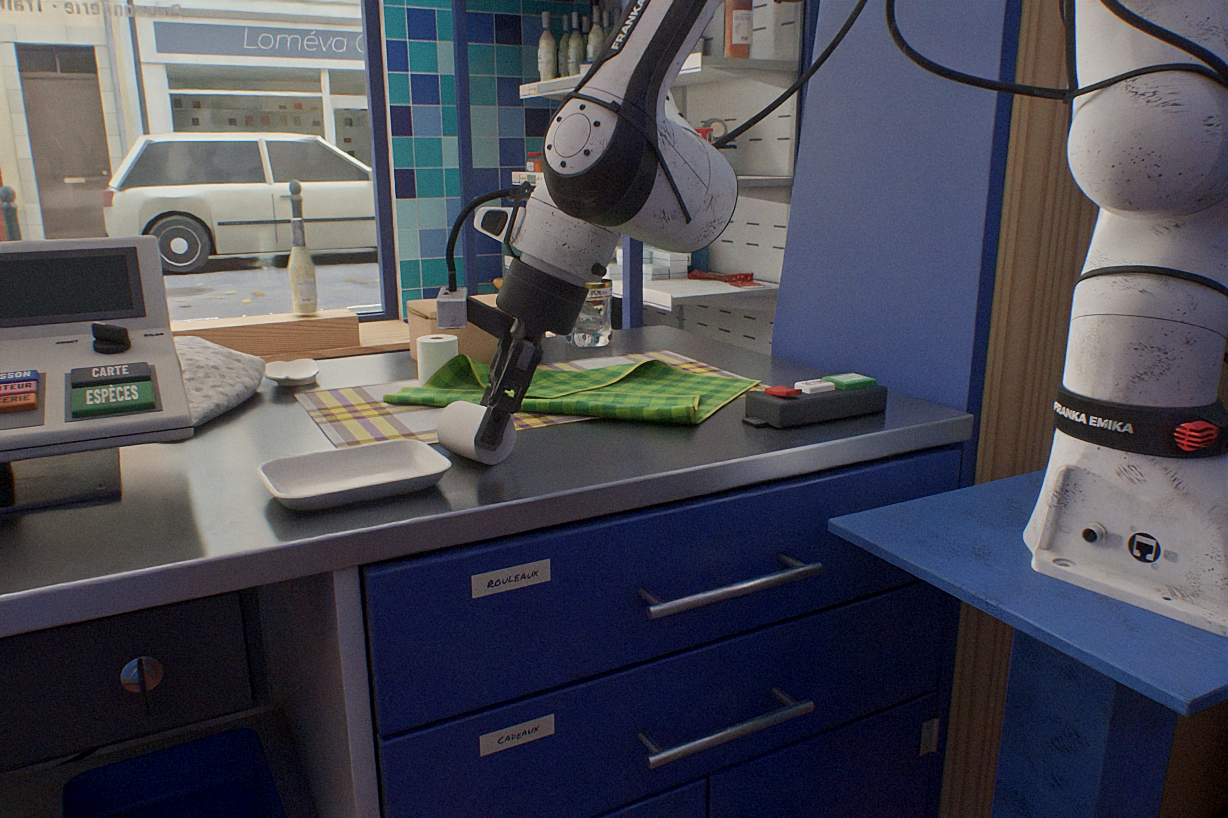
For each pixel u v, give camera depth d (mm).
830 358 1232
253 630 700
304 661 942
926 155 1043
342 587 716
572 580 792
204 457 870
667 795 904
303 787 1062
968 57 975
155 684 658
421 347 1115
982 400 1049
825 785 1014
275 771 1090
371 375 1198
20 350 807
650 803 896
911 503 886
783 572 854
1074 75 631
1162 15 622
